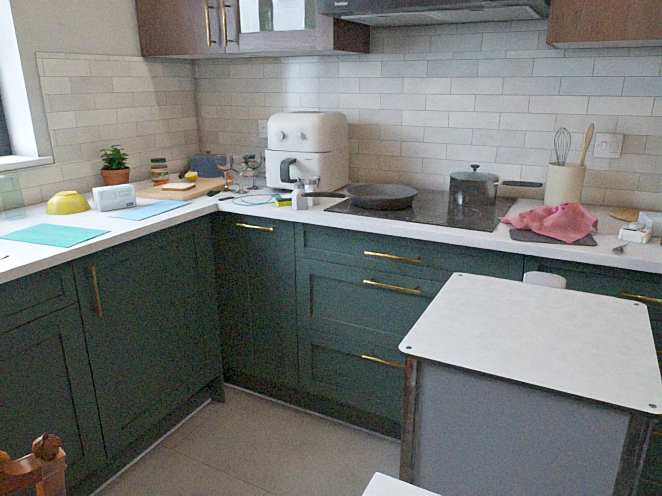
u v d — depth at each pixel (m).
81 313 1.498
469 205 1.835
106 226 1.609
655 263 1.283
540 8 1.549
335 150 2.021
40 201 1.925
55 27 1.888
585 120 1.801
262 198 1.981
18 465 0.673
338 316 1.858
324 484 1.760
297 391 2.142
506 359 0.901
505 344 0.952
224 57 2.378
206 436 2.000
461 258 1.572
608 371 0.863
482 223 1.606
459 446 0.947
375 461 1.866
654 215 1.523
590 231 1.538
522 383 0.837
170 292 1.828
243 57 2.398
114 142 2.184
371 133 2.196
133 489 1.741
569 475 0.861
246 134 2.506
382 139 2.180
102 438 1.635
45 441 0.681
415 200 1.914
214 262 2.065
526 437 0.878
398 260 1.677
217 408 2.171
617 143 1.766
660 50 1.644
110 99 2.135
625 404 0.775
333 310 1.861
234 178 2.386
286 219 1.784
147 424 1.809
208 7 1.975
